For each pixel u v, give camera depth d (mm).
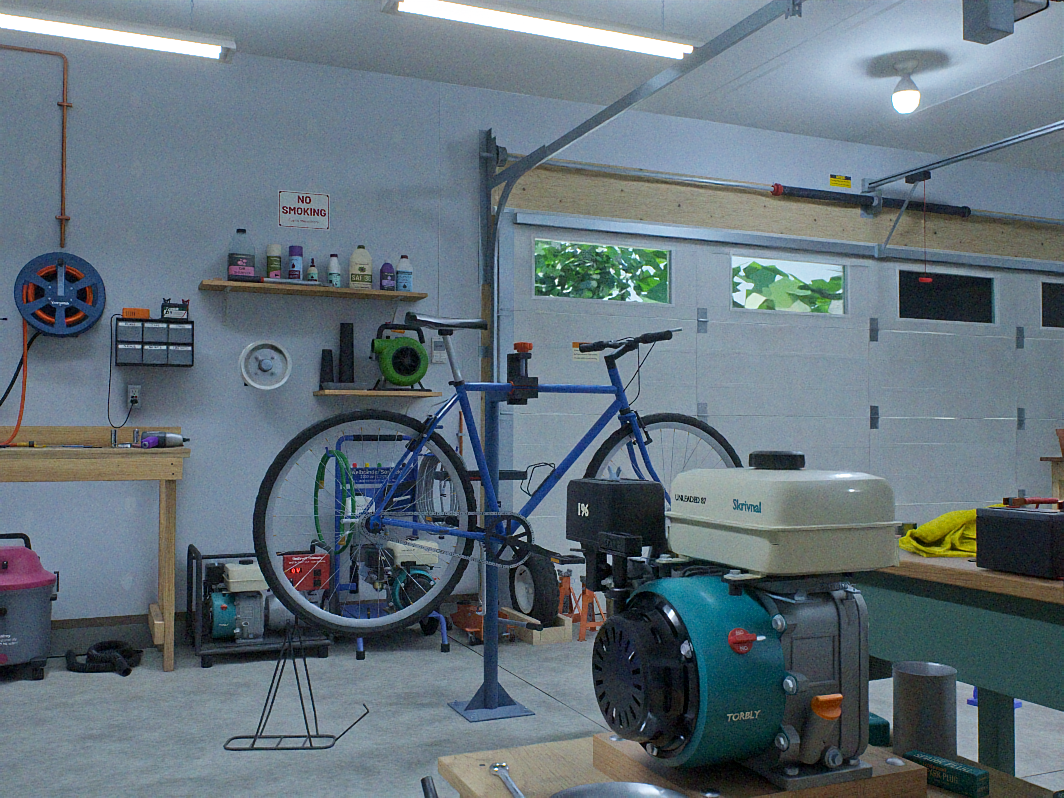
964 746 3140
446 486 5082
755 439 5766
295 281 4625
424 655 4373
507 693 3553
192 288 4622
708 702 981
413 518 4885
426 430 3124
